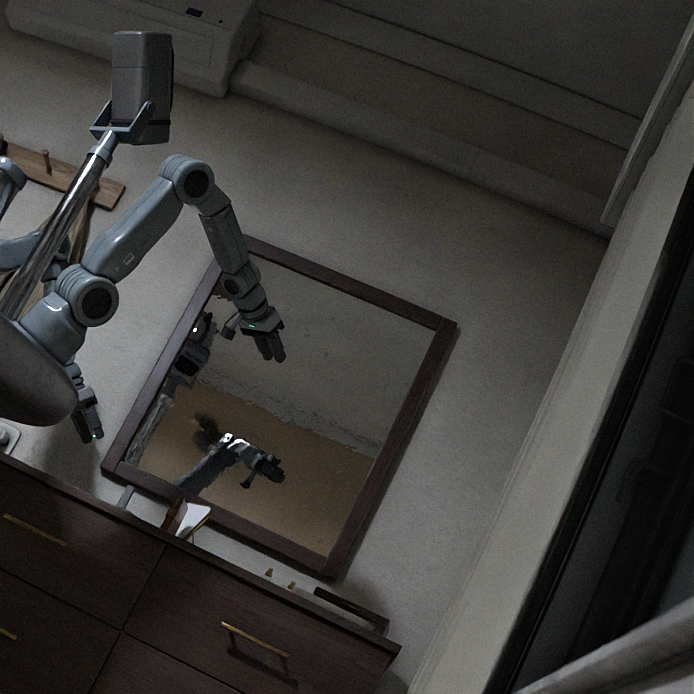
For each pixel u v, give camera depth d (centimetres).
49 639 249.9
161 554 251.1
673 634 86.8
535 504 158.5
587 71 293.0
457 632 158.1
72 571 252.8
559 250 300.7
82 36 331.7
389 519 290.2
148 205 218.0
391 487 292.1
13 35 345.8
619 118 302.4
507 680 182.2
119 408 308.9
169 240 319.1
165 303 314.4
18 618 252.1
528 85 310.3
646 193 176.0
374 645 240.5
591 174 304.7
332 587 288.3
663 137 189.8
